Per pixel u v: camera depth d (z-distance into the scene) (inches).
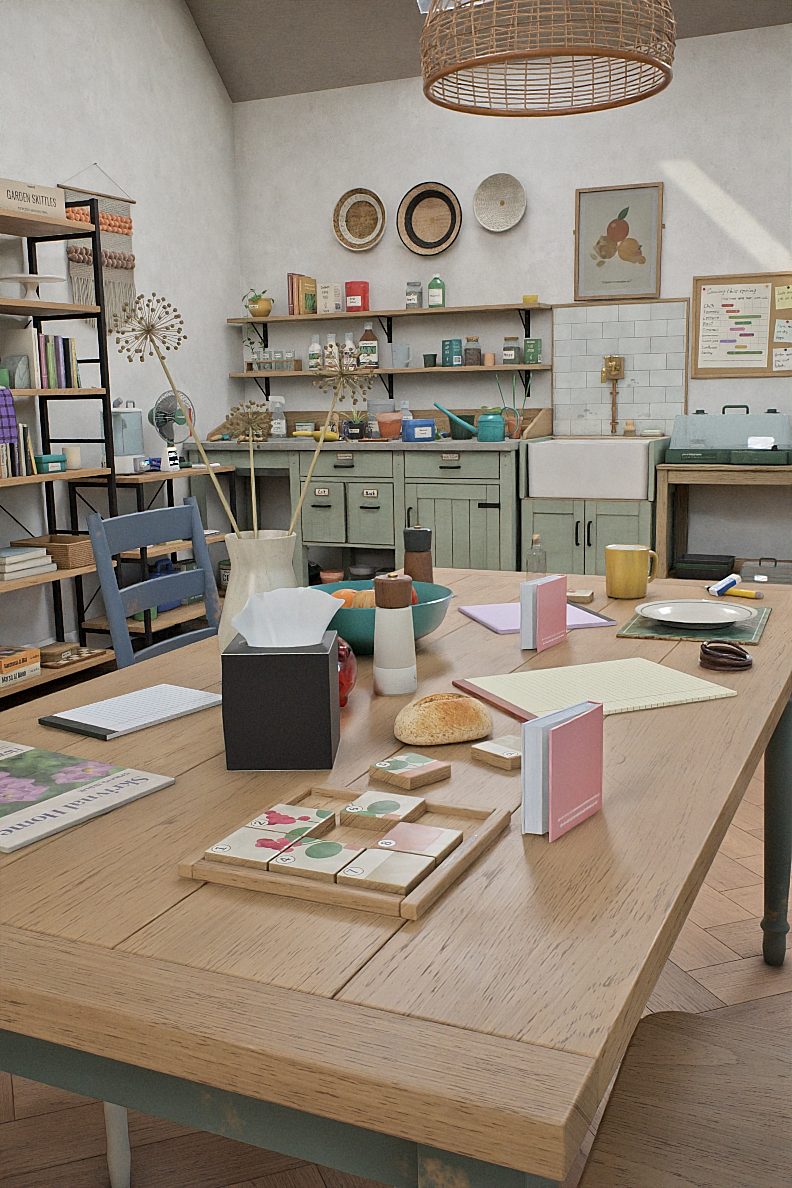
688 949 93.50
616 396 213.88
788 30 192.16
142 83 210.50
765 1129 42.67
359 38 216.71
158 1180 67.41
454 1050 27.57
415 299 221.92
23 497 188.72
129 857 39.46
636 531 196.85
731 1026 49.53
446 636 73.36
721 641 65.71
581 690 58.88
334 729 49.33
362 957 32.19
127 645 85.99
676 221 204.67
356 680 62.80
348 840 40.03
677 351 207.94
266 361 237.48
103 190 202.41
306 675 47.36
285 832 39.46
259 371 238.56
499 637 72.74
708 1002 85.46
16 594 188.48
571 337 215.53
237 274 242.18
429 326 227.34
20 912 35.44
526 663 65.82
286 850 37.86
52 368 174.77
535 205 214.63
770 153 196.45
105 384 183.06
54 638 196.44
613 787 45.29
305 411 240.92
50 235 191.07
